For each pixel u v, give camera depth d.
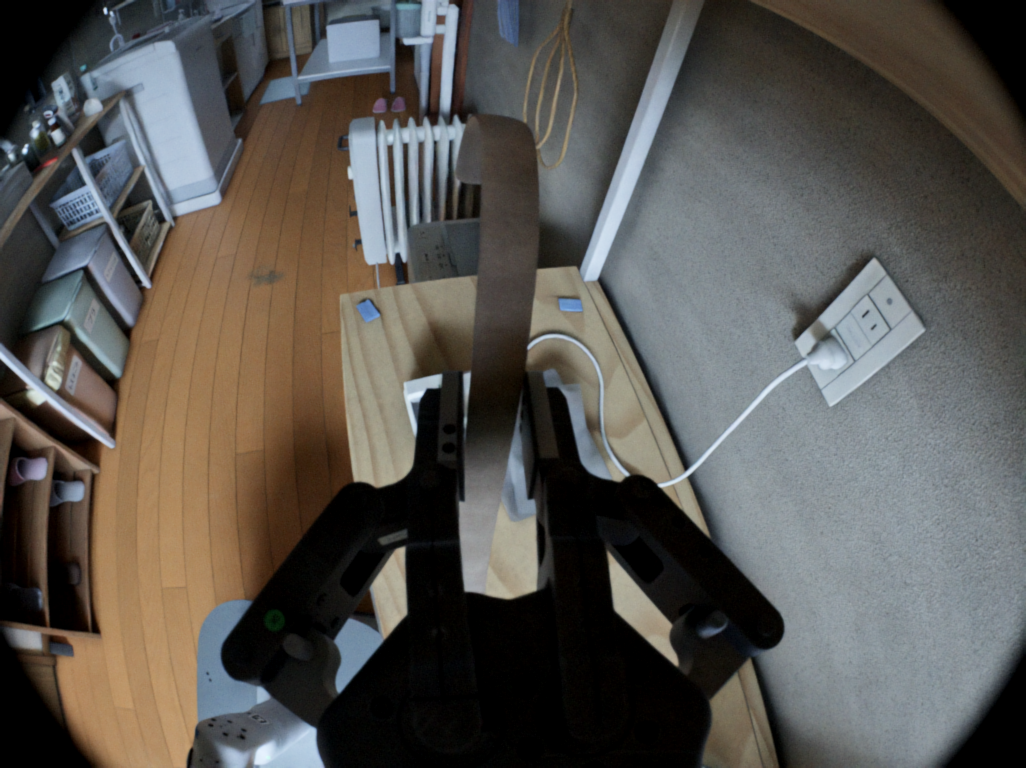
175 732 0.612
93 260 0.918
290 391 1.232
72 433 0.897
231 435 1.121
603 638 0.071
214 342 1.272
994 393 0.154
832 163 0.252
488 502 0.155
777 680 0.371
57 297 0.789
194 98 1.214
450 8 0.927
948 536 0.189
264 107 2.251
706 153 0.396
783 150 0.297
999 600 0.129
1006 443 0.144
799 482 0.356
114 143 1.097
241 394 1.195
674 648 0.086
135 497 0.941
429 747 0.052
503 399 0.133
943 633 0.174
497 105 1.058
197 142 1.357
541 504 0.110
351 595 0.094
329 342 1.346
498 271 0.116
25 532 0.563
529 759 0.057
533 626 0.078
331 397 1.247
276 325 1.348
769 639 0.073
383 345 0.552
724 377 0.454
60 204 0.833
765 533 0.408
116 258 1.077
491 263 0.115
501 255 0.115
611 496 0.107
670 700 0.066
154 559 0.868
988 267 0.145
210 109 1.409
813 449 0.336
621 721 0.057
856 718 0.241
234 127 2.035
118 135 1.080
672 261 0.508
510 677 0.070
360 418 0.495
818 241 0.292
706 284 0.455
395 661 0.070
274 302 1.396
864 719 0.230
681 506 0.498
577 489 0.103
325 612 0.082
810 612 0.334
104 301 1.054
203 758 0.272
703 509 0.523
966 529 0.173
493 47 0.986
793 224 0.314
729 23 0.289
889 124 0.186
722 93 0.341
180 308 1.319
